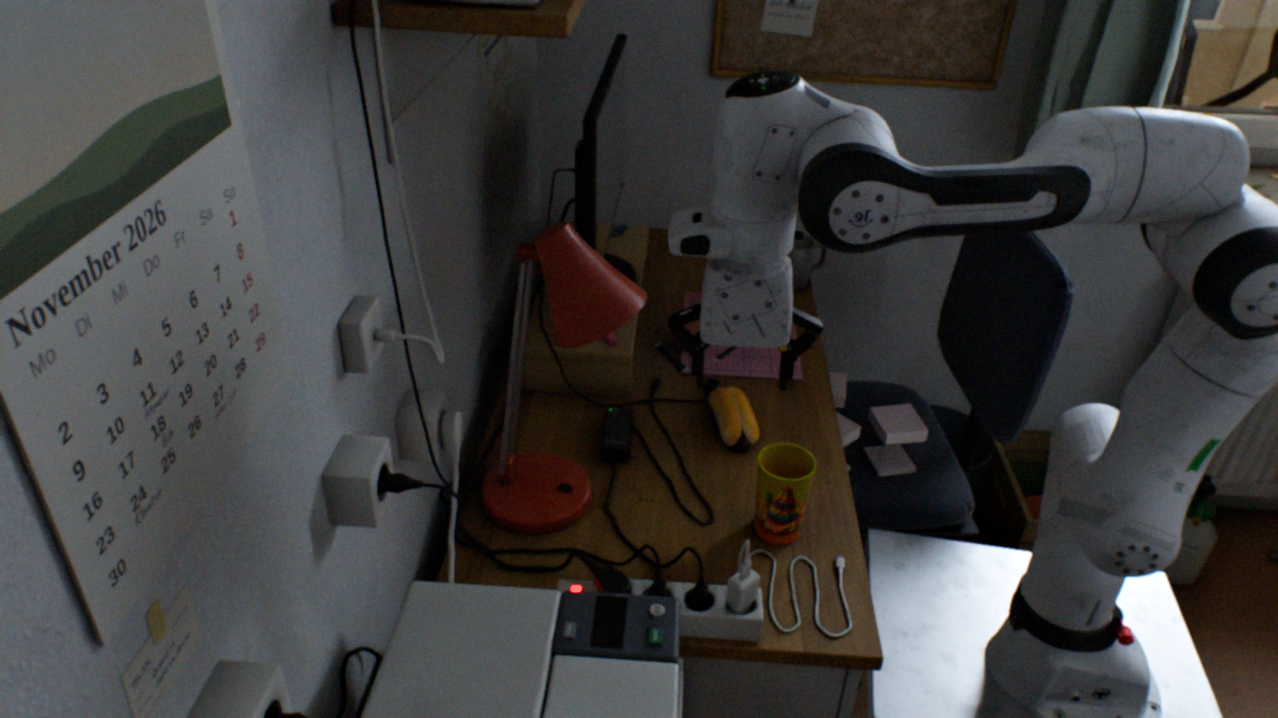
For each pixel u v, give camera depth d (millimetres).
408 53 1114
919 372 2401
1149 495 1034
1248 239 869
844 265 2250
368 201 1003
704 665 1209
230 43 687
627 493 1408
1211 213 903
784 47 1973
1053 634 1209
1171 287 2234
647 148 2121
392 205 1086
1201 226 917
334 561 968
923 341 2351
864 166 814
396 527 1184
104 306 548
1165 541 1026
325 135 874
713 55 1986
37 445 499
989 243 1799
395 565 1190
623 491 1412
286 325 813
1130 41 1768
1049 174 833
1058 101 1825
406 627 979
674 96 2054
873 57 1974
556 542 1316
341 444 953
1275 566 2386
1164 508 1031
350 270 961
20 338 481
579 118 2093
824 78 1997
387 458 966
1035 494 2544
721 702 1246
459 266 1433
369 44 979
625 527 1346
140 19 568
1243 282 866
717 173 931
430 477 1337
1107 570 1063
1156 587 1461
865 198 817
